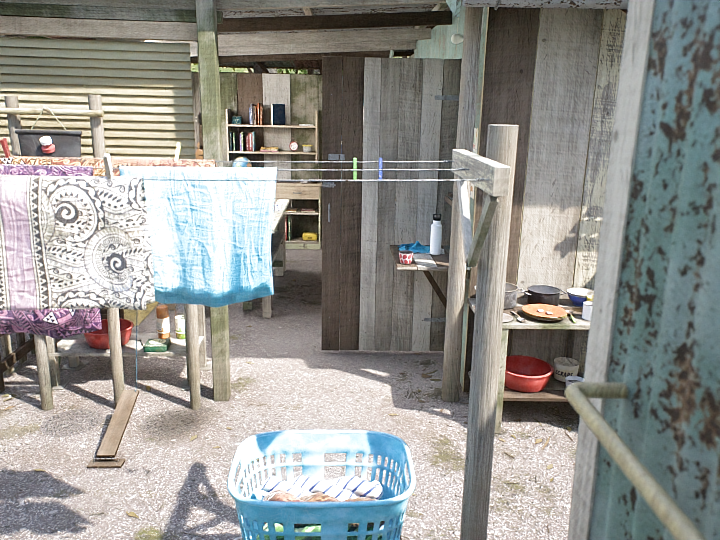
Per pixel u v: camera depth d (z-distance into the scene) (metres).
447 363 3.946
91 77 3.601
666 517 0.655
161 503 2.959
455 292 3.820
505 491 3.096
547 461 3.363
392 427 3.676
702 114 0.764
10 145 3.676
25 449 3.401
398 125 4.339
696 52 0.801
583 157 3.745
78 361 4.445
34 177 1.583
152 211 1.847
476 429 2.040
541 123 3.689
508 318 3.525
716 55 0.743
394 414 3.825
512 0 3.052
